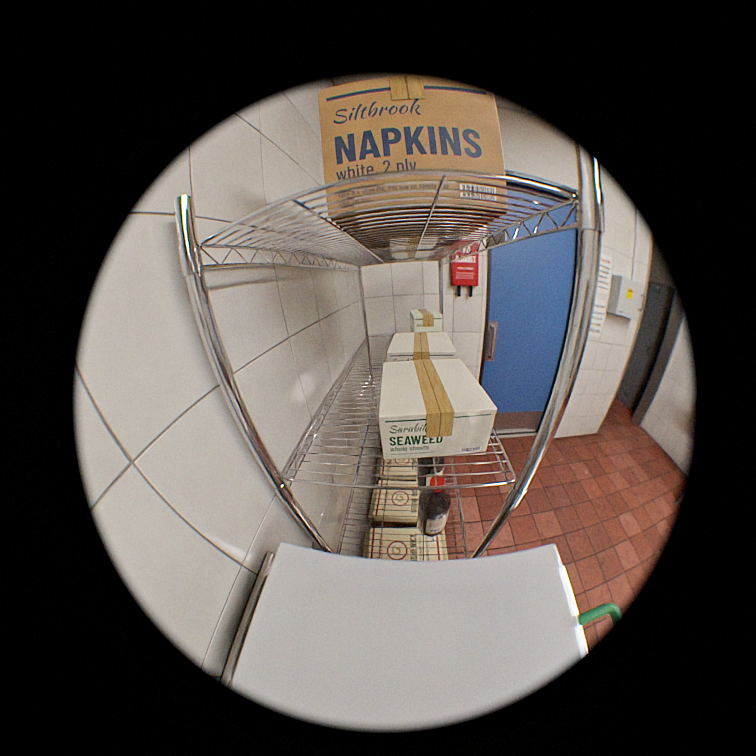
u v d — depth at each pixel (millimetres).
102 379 85
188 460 193
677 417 910
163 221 112
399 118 136
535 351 1415
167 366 166
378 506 1149
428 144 158
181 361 186
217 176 159
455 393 375
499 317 1332
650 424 1315
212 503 221
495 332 1394
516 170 689
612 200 555
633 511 816
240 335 297
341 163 179
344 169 184
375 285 1226
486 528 1144
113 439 96
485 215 224
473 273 1077
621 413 1763
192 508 185
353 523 930
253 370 337
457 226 302
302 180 400
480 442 363
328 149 165
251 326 323
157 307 141
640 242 617
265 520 336
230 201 204
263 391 368
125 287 94
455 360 510
